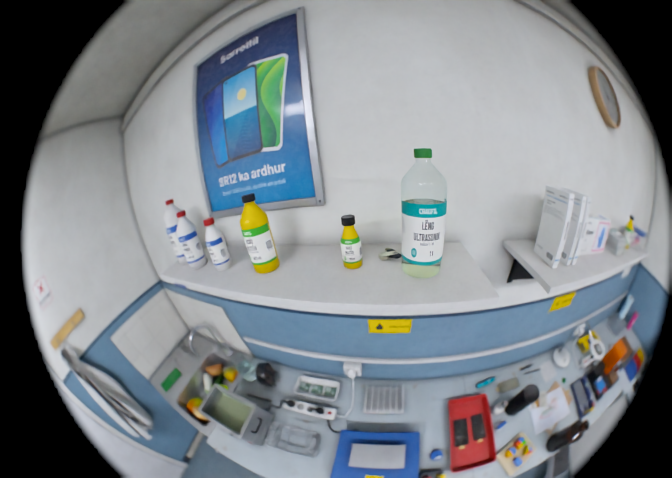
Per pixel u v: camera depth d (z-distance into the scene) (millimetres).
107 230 518
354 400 741
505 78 250
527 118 280
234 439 464
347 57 323
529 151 318
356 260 404
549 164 308
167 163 535
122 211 639
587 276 192
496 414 443
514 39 163
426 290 317
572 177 287
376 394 753
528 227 403
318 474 362
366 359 752
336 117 400
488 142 348
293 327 753
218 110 416
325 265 442
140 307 740
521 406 356
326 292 348
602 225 199
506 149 340
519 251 369
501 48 203
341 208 496
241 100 398
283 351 877
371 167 439
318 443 511
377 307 305
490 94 289
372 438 489
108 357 325
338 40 301
